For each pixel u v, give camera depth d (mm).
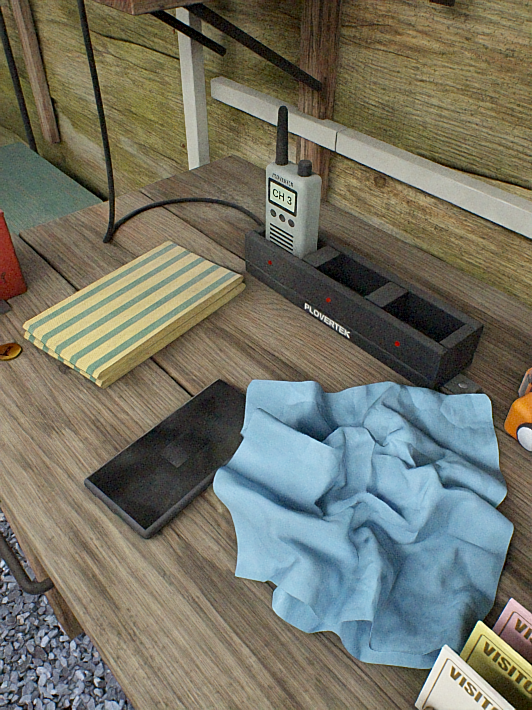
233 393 523
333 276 624
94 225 751
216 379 539
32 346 582
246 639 378
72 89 1266
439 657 294
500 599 397
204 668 365
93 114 1237
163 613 390
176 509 439
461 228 684
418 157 654
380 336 548
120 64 1089
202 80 837
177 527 436
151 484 452
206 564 415
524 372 557
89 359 540
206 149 903
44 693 1112
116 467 464
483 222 661
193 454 473
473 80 593
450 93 617
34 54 1289
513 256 649
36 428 506
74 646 1173
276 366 562
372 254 704
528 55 546
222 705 350
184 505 444
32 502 452
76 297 609
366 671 364
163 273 640
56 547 424
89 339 561
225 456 472
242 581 406
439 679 304
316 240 615
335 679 361
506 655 289
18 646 1171
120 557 419
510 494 458
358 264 604
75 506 449
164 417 515
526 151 581
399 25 631
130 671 364
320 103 721
